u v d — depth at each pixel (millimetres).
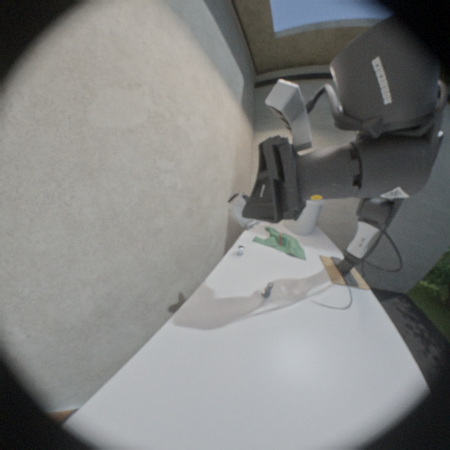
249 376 82
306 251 474
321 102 471
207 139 383
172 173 292
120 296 178
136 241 228
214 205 572
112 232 167
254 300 253
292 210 86
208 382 71
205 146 387
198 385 65
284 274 343
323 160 59
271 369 88
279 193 104
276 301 242
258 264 405
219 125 420
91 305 104
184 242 414
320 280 286
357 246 206
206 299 253
